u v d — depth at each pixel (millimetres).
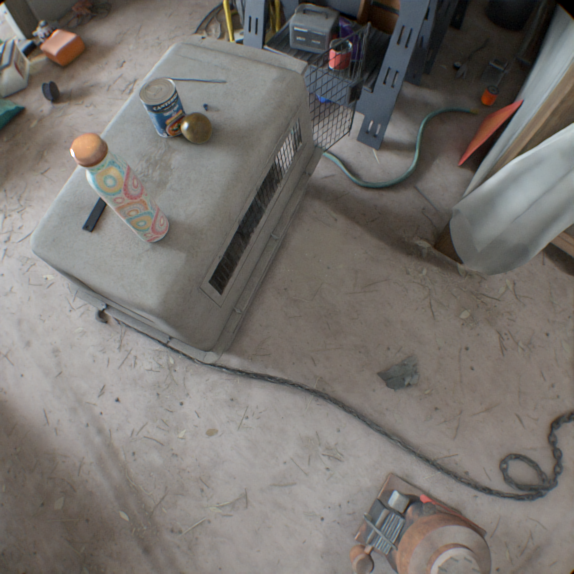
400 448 1198
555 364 1247
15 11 1732
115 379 1314
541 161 740
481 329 1303
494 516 1110
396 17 1549
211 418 1258
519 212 882
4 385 1324
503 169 827
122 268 764
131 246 778
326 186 1512
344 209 1475
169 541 1141
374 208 1470
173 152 846
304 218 1472
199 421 1257
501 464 1151
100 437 1253
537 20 1781
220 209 799
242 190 834
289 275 1402
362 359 1293
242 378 1294
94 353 1347
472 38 1761
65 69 1836
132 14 1948
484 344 1286
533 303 1320
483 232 1023
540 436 1177
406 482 1155
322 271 1399
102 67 1811
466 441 1191
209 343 992
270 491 1178
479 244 1078
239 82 904
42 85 1675
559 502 1102
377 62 1402
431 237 1421
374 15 1596
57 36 1787
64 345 1362
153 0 1979
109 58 1833
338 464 1194
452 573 764
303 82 922
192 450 1229
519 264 1099
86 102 1739
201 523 1156
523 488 1129
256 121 863
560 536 1063
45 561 1122
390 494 1145
